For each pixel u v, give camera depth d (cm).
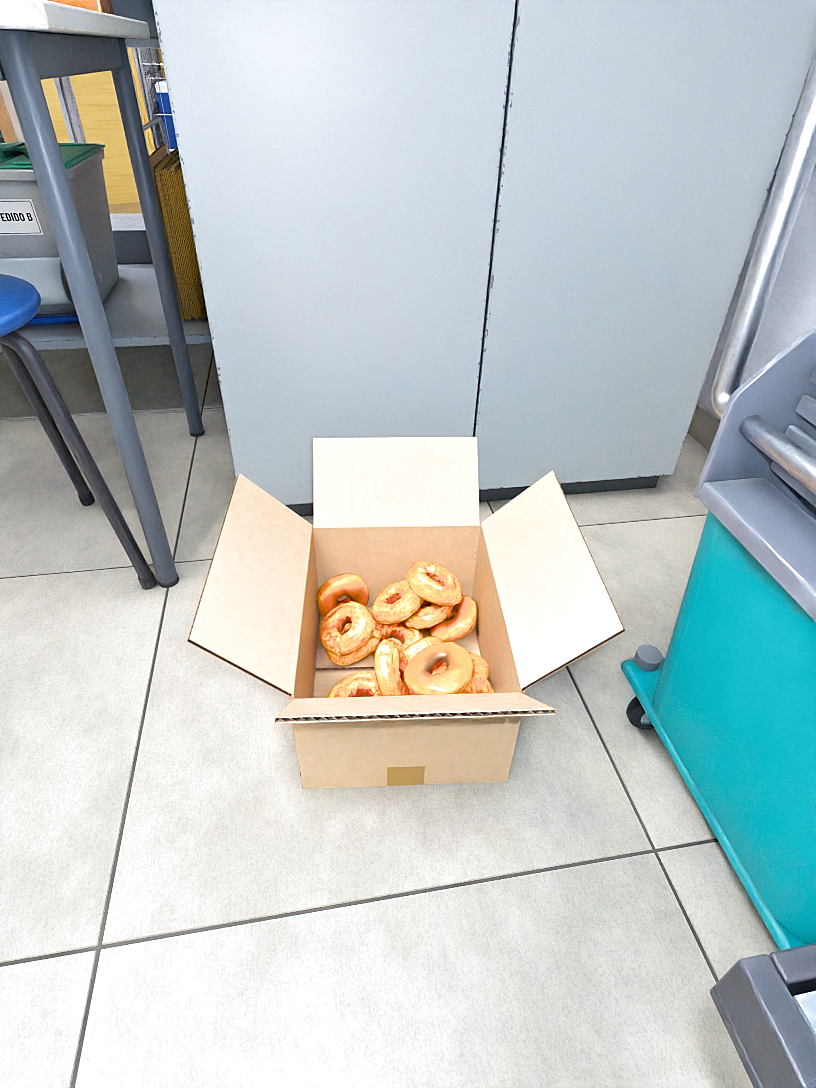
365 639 85.4
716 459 50.2
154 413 151.9
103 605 99.5
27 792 74.4
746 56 81.7
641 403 112.2
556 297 97.4
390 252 89.1
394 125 79.8
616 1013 58.5
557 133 83.5
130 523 116.7
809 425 49.6
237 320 91.3
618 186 88.9
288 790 75.3
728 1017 27.5
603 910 65.5
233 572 69.7
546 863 69.2
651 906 65.9
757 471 51.7
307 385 99.3
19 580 103.7
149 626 96.1
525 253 92.4
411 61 76.0
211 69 73.3
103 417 149.7
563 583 71.0
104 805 73.4
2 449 136.9
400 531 90.3
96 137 255.3
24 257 146.4
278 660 66.7
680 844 71.4
